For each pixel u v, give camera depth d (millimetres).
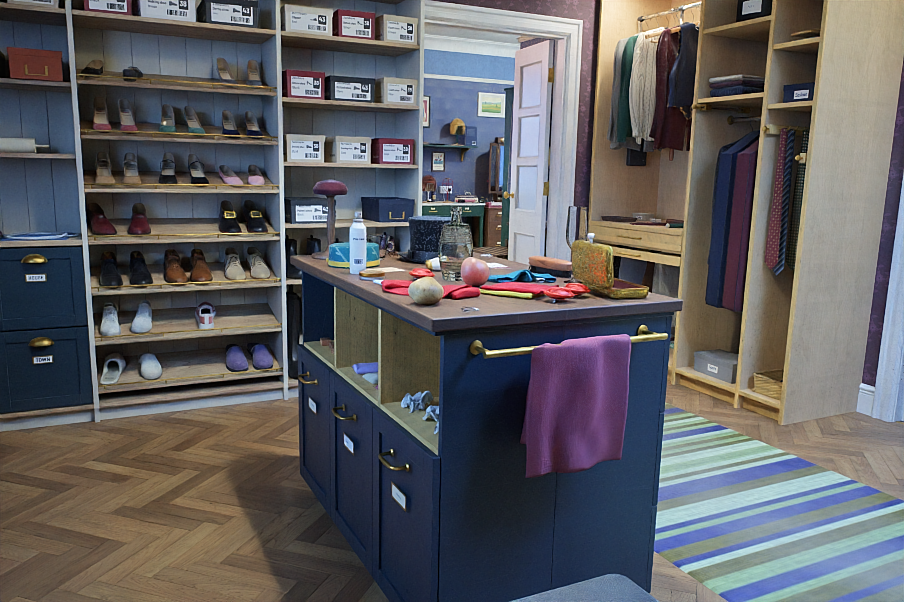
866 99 3489
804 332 3585
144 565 2243
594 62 4779
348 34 3703
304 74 3636
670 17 4909
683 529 2532
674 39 4306
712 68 4009
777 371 3929
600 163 4865
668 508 2689
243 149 3877
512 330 1657
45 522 2498
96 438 3270
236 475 2910
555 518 1809
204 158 3799
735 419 3705
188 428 3418
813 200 3449
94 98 3440
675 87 4288
